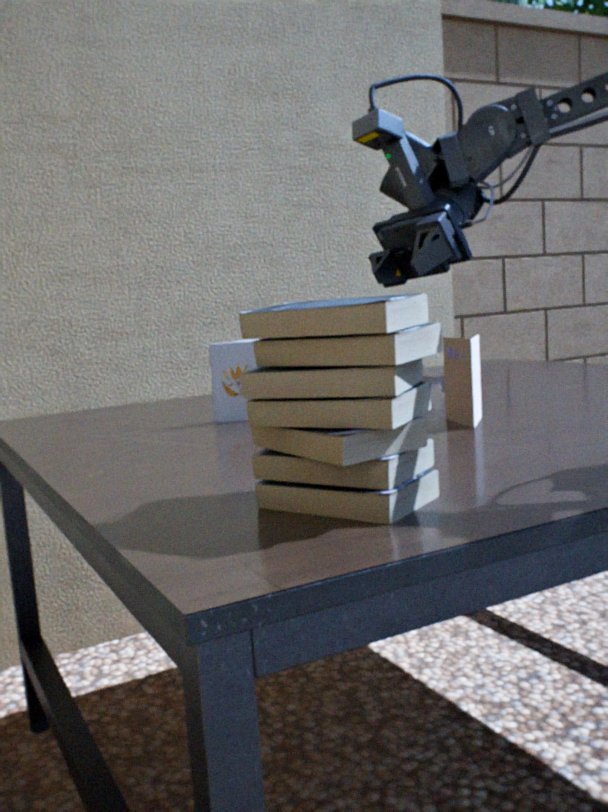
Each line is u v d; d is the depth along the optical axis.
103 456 1.233
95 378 2.166
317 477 0.825
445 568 0.694
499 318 2.932
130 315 2.195
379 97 2.502
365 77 2.472
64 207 2.086
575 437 1.130
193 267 2.267
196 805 0.657
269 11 2.303
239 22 2.264
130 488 1.003
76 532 0.983
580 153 3.052
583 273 3.117
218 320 2.318
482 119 0.901
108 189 2.135
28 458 1.260
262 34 2.300
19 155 2.023
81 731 1.350
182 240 2.245
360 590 0.654
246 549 0.727
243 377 0.822
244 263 2.340
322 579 0.637
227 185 2.292
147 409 1.756
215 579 0.654
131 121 2.147
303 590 0.629
